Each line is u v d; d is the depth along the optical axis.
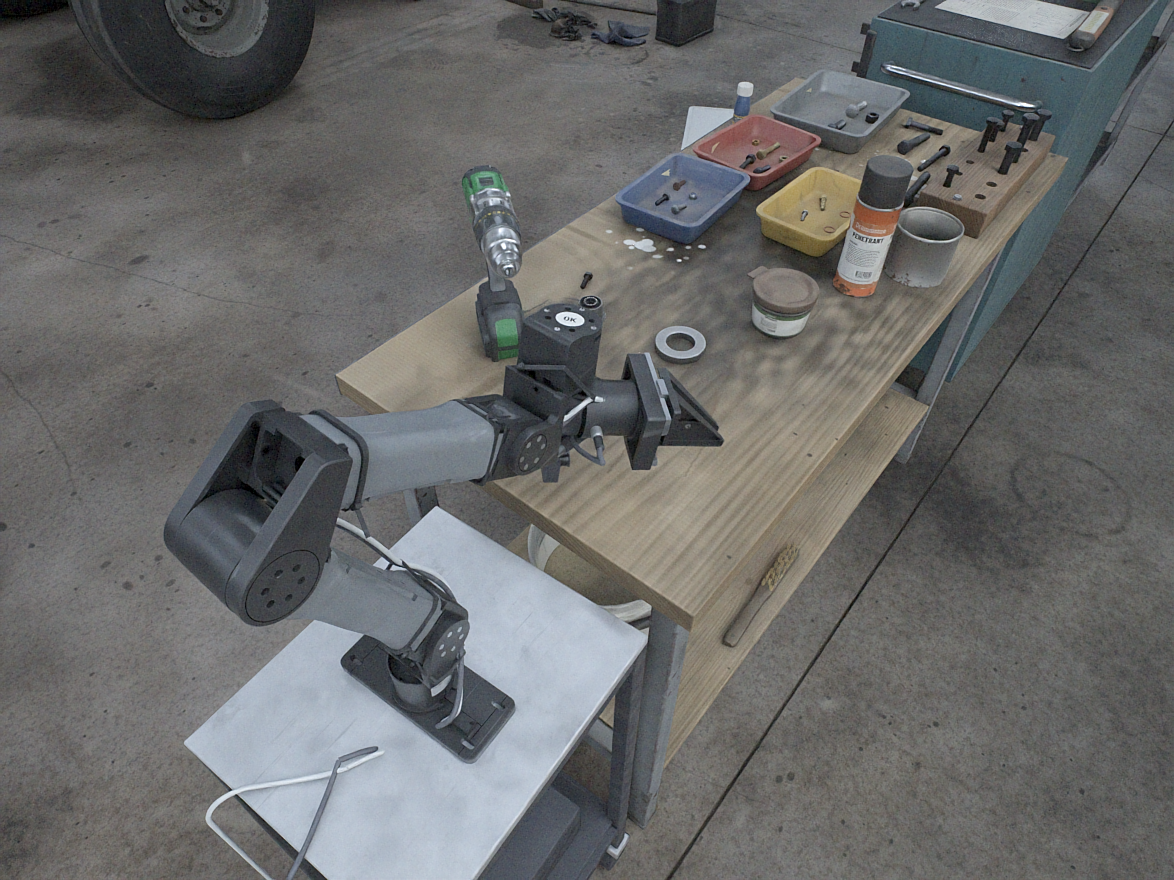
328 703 0.812
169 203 3.028
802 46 4.144
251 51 3.411
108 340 2.461
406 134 3.433
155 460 2.115
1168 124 3.529
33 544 1.924
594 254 1.284
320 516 0.497
